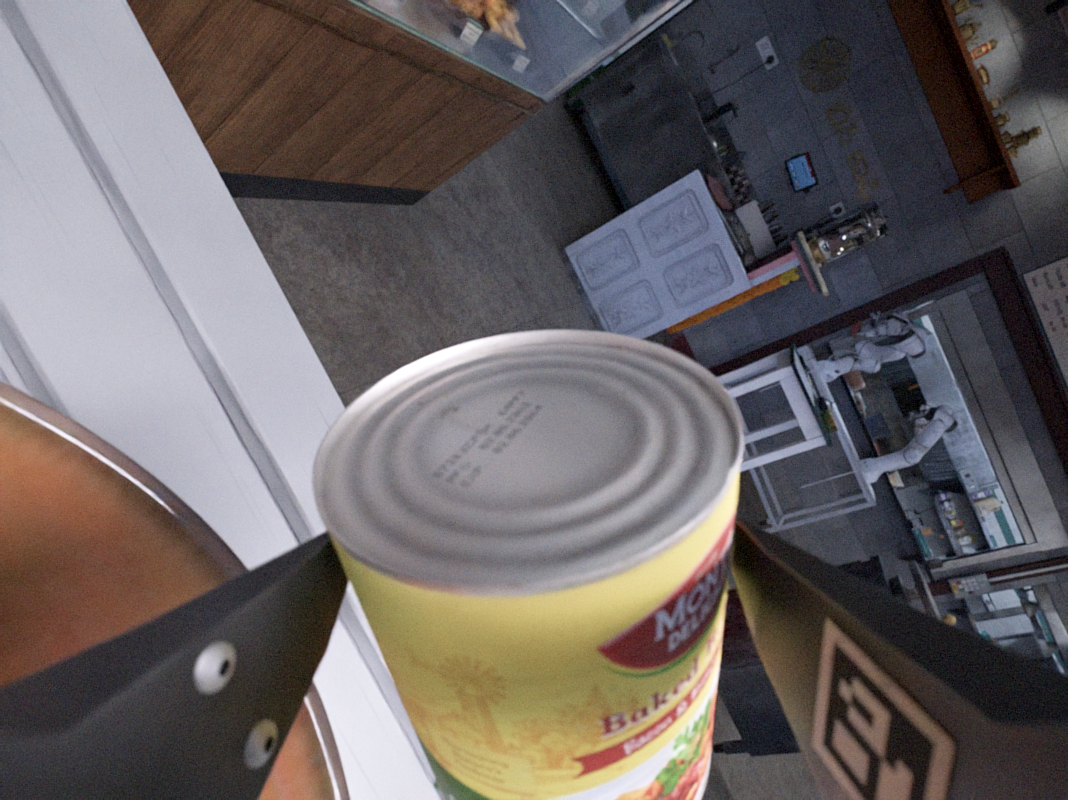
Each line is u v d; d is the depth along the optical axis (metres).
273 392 0.262
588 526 0.084
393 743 0.247
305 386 0.279
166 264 0.242
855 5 4.014
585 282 3.225
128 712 0.060
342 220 1.760
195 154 0.275
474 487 0.095
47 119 0.223
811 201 4.457
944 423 4.054
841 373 4.276
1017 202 4.000
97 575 0.135
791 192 4.492
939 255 4.255
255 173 1.375
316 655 0.096
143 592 0.139
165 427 0.217
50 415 0.127
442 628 0.082
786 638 0.088
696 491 0.088
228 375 0.247
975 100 3.807
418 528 0.087
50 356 0.194
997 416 4.391
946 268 4.262
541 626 0.078
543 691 0.087
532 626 0.078
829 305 4.621
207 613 0.076
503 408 0.114
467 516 0.089
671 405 0.108
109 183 0.240
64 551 0.132
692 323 3.228
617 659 0.086
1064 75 3.727
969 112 3.939
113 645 0.069
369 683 0.248
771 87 4.336
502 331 2.345
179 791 0.068
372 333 1.683
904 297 4.388
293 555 0.095
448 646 0.084
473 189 2.612
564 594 0.075
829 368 4.238
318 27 1.015
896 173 4.207
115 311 0.217
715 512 0.085
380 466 0.102
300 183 1.539
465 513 0.089
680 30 4.447
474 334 2.155
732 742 2.511
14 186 0.204
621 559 0.079
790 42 4.212
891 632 0.068
